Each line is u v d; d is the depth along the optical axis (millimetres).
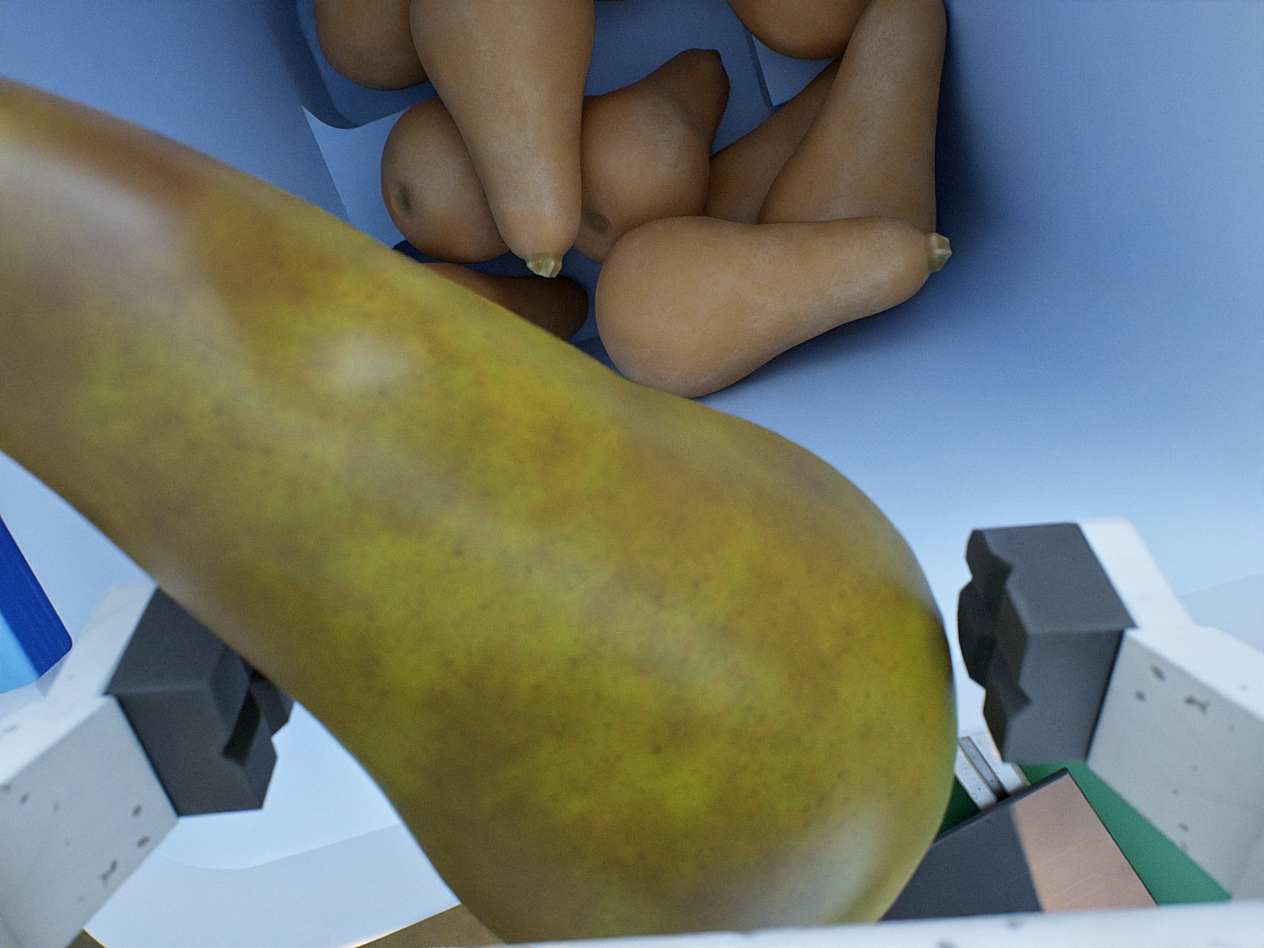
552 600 82
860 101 376
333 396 76
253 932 240
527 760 85
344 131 462
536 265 374
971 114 392
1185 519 230
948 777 103
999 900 604
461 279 418
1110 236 312
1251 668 86
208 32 391
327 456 75
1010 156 368
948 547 252
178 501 74
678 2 468
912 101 375
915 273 344
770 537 92
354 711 84
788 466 102
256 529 75
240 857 237
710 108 433
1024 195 368
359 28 412
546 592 82
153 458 73
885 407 333
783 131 432
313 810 244
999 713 101
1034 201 361
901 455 301
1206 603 210
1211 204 253
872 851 94
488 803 87
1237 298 256
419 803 90
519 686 83
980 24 355
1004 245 396
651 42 473
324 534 76
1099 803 625
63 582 236
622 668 84
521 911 93
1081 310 332
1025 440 284
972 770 583
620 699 84
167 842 236
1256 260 242
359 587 78
